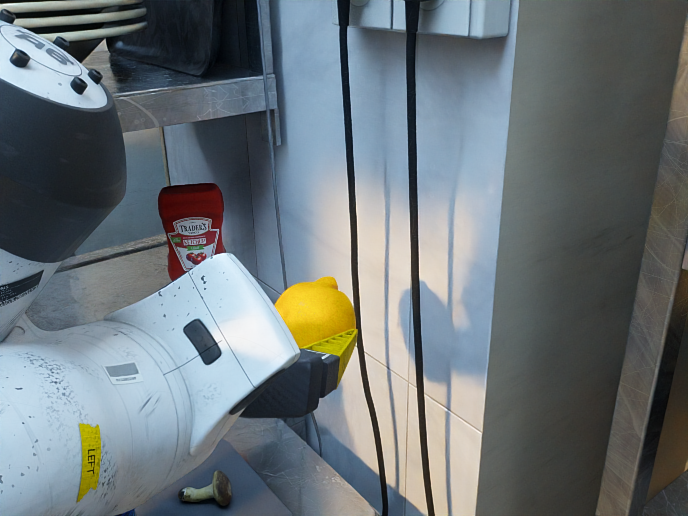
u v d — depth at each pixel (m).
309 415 0.952
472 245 0.590
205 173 1.032
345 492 0.754
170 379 0.292
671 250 0.470
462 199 0.586
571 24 0.529
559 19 0.518
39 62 0.227
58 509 0.222
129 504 0.284
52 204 0.223
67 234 0.241
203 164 1.030
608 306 0.718
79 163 0.229
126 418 0.264
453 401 0.670
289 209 0.844
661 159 0.459
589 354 0.727
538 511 0.776
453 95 0.562
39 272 0.251
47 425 0.225
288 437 0.844
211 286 0.307
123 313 0.310
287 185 0.833
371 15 0.564
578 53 0.546
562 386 0.714
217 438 0.319
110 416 0.253
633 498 0.558
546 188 0.580
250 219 0.944
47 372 0.241
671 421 0.942
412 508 0.788
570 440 0.767
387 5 0.545
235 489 0.757
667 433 0.947
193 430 0.300
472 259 0.595
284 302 0.546
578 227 0.631
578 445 0.784
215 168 0.997
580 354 0.715
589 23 0.542
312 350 0.430
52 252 0.244
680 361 0.891
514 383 0.652
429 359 0.685
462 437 0.674
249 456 0.813
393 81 0.620
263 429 0.860
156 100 0.683
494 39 0.512
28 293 0.258
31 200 0.218
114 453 0.249
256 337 0.301
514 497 0.729
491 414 0.645
